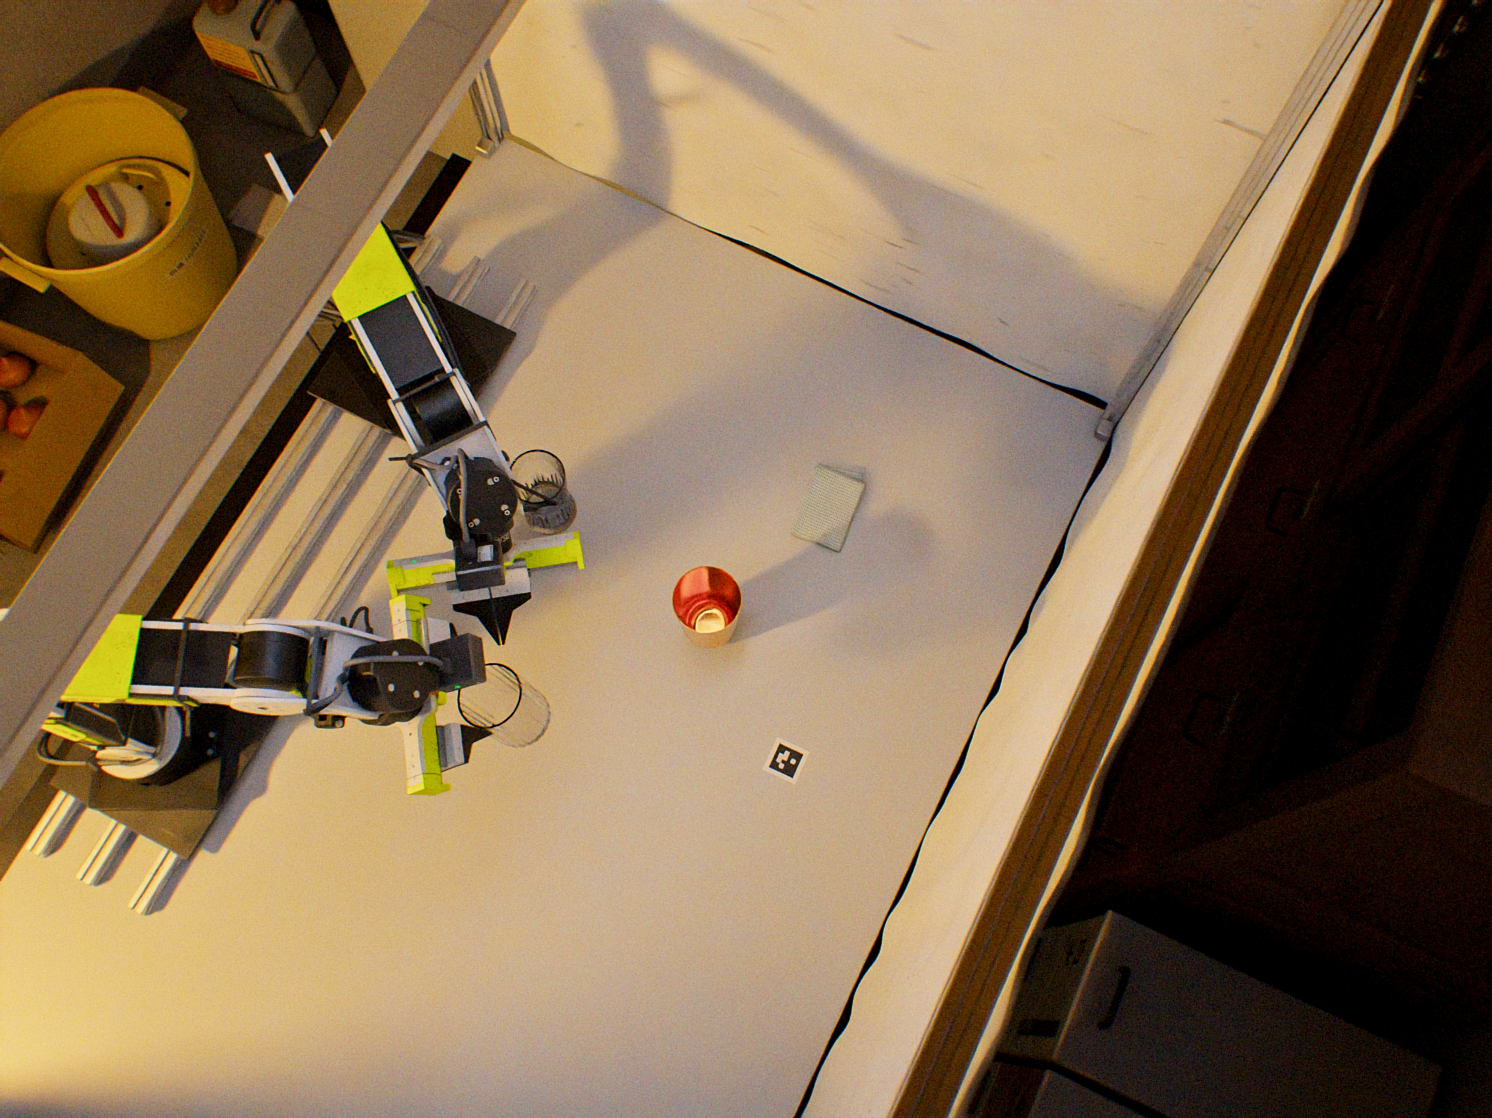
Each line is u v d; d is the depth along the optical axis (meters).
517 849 1.619
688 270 1.843
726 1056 1.552
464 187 1.879
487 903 1.601
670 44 1.530
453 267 1.844
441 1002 1.570
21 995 1.572
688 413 1.782
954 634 1.695
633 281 1.838
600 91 1.695
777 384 1.794
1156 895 1.848
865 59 1.400
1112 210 1.424
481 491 1.287
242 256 2.768
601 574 1.718
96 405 2.550
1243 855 1.428
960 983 0.588
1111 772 2.334
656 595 1.710
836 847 1.619
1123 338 1.638
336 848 1.620
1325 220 0.695
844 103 1.481
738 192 1.748
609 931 1.592
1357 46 1.064
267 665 1.179
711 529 1.735
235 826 1.628
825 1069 1.475
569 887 1.606
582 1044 1.556
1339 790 1.121
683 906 1.600
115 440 2.652
